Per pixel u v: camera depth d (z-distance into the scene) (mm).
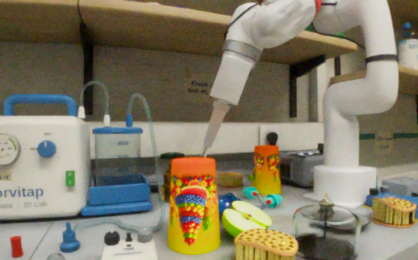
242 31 450
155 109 801
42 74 684
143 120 788
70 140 436
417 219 408
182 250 331
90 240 365
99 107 742
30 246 331
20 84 663
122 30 617
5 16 485
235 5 898
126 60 767
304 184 689
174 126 756
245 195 602
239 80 437
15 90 659
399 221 382
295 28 435
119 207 479
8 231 376
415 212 412
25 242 342
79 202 451
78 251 328
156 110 802
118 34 643
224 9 882
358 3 456
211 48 770
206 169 339
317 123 954
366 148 1154
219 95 443
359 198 520
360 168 560
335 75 1069
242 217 369
